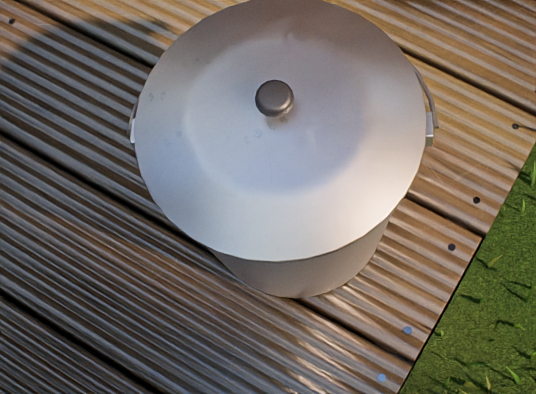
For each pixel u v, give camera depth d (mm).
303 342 938
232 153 750
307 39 782
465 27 1046
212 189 746
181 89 780
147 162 771
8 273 991
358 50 781
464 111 1011
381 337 931
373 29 798
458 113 1010
